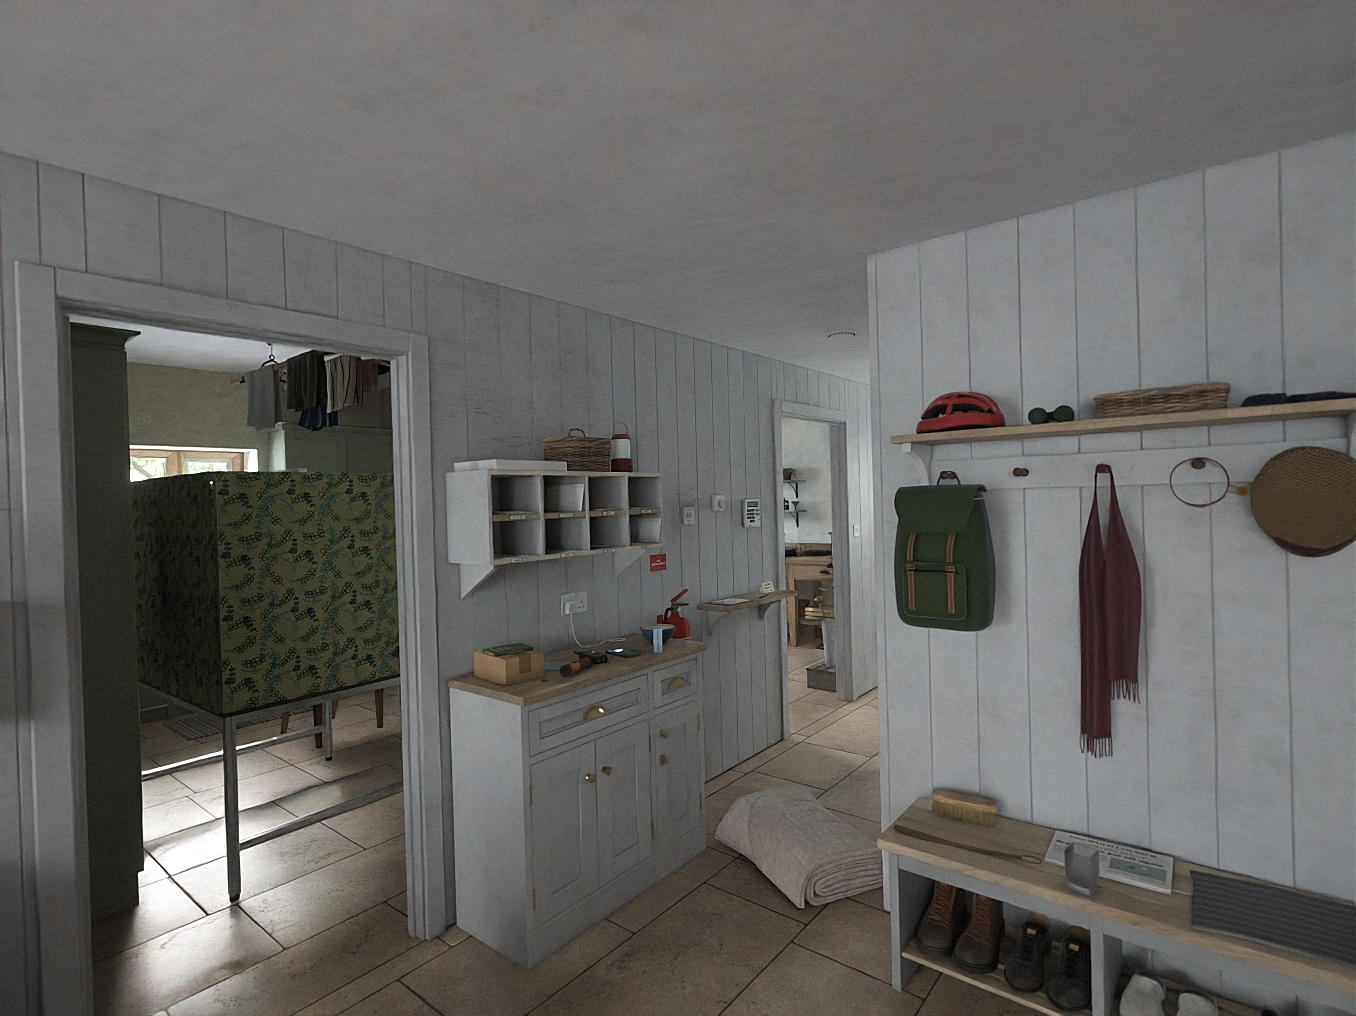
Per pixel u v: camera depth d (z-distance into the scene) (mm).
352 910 2599
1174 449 1919
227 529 2663
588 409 3060
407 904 2481
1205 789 1910
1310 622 1767
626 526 2873
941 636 2352
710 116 1551
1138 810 2009
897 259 2416
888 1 1205
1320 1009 1772
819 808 2990
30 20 1193
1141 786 2003
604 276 2632
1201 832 1918
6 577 1607
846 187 1928
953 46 1331
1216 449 1861
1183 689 1935
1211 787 1901
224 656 2651
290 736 3984
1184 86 1486
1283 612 1799
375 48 1290
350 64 1335
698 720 2948
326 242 2187
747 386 4054
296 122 1529
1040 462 2130
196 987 2201
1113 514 1965
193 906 2655
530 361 2811
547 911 2301
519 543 2601
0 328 1606
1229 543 1865
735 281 2737
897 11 1230
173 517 2887
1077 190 1989
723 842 2982
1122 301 2004
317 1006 2102
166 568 2962
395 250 2307
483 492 2358
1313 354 1751
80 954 1698
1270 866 1827
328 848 3080
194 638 2792
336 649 2983
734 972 2201
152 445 5522
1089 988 1890
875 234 2283
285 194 1876
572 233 2203
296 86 1399
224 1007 2109
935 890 2200
